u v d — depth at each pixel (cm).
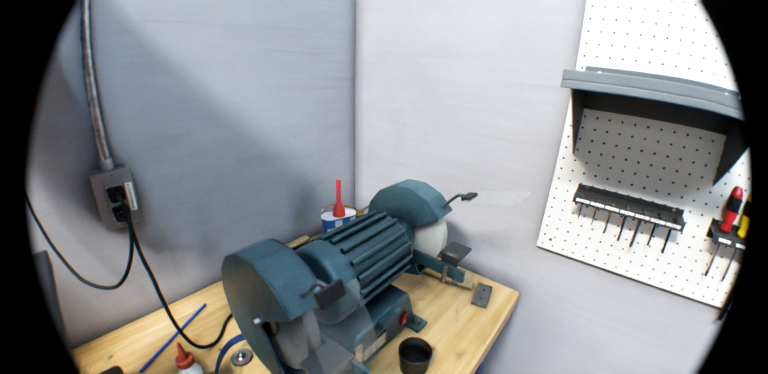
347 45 99.7
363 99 106.6
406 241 66.8
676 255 60.3
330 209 113.3
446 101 87.7
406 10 87.6
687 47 50.2
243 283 47.4
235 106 76.6
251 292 46.3
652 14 52.5
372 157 111.1
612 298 72.9
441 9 81.2
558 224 75.6
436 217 69.4
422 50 88.0
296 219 101.9
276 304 41.5
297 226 103.1
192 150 71.0
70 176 52.3
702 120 51.7
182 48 63.3
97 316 60.9
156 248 69.4
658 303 66.0
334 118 103.6
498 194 85.4
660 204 60.2
